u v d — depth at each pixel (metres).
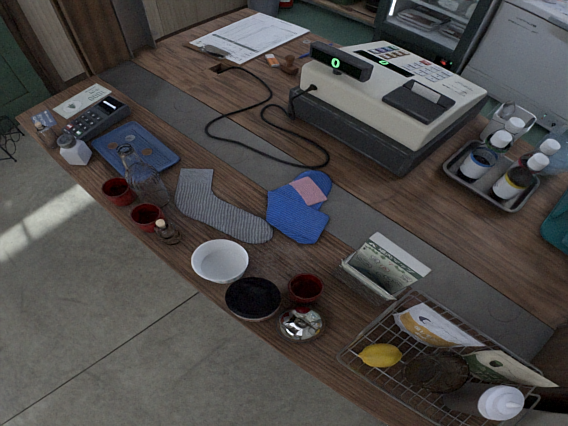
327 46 0.744
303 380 1.400
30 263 1.624
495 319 0.690
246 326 0.684
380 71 0.799
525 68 1.881
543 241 0.786
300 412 1.327
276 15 2.644
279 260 0.755
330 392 1.374
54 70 1.980
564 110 1.903
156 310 1.540
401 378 0.632
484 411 0.461
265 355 1.454
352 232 0.790
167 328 1.501
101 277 1.607
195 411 1.316
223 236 0.780
